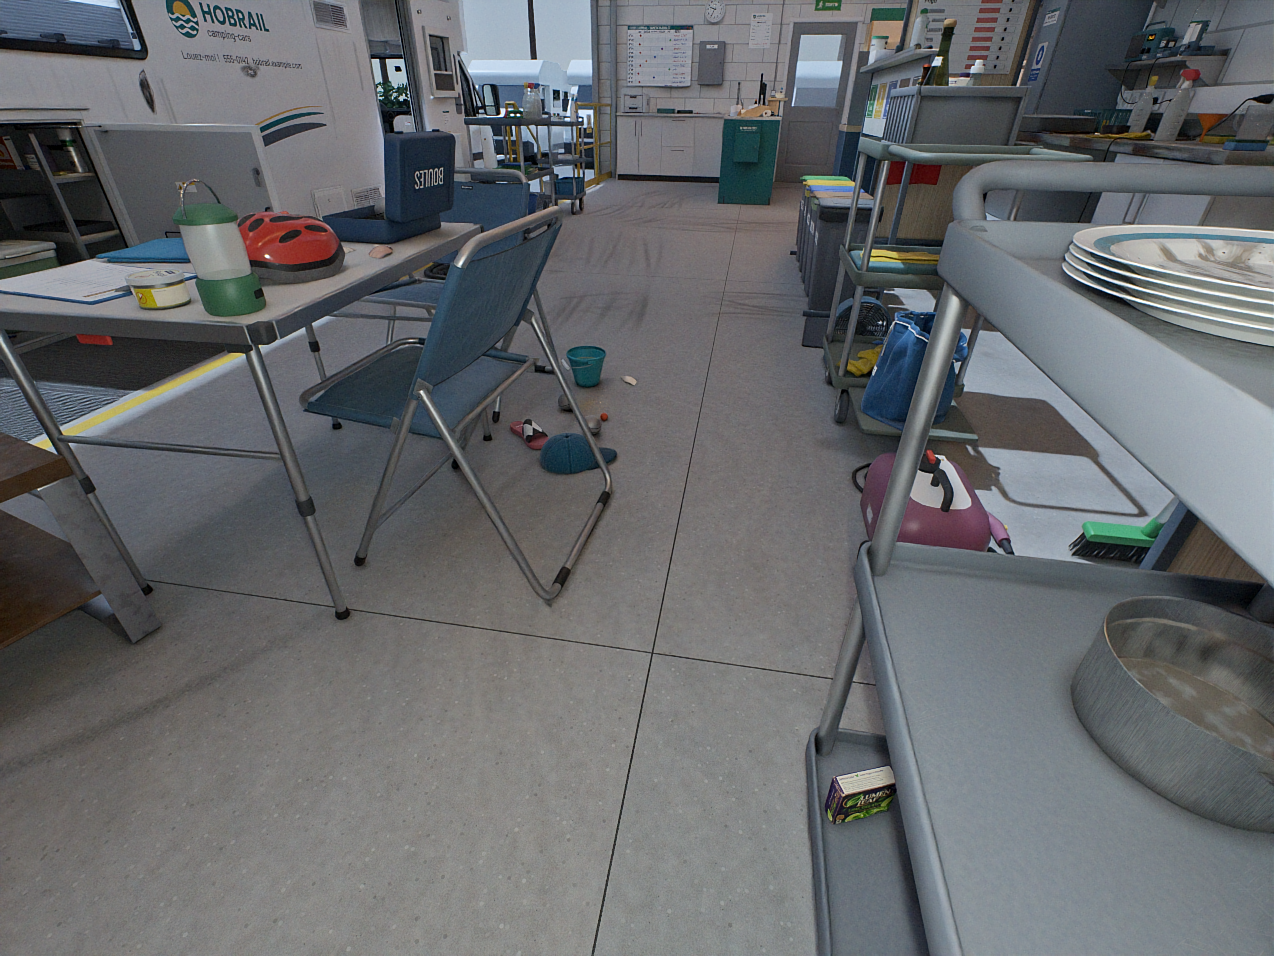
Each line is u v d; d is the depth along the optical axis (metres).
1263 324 0.323
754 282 4.060
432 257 1.481
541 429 2.090
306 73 4.467
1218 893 0.426
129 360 2.715
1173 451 0.231
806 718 1.160
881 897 0.744
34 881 0.903
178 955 0.827
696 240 5.320
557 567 1.531
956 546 1.356
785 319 3.355
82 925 0.856
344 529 1.657
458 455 1.220
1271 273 0.395
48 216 3.342
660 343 2.991
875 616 0.617
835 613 1.402
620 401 2.397
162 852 0.940
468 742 1.108
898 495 0.652
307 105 4.510
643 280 4.073
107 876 0.910
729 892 0.901
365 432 2.147
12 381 2.506
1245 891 0.428
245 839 0.958
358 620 1.366
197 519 1.689
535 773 1.058
